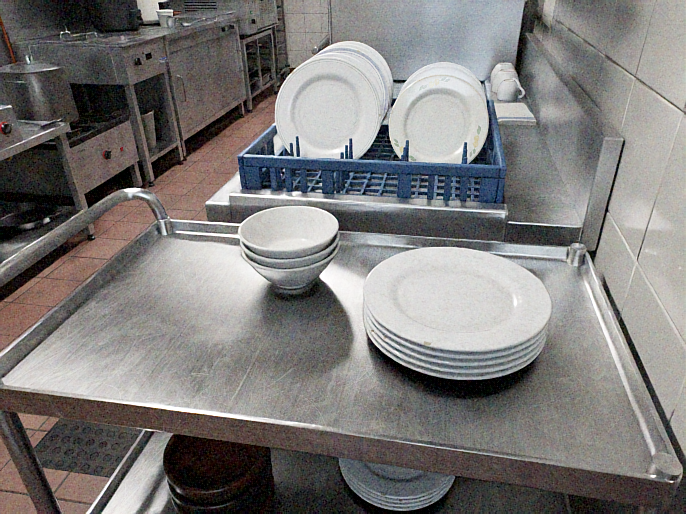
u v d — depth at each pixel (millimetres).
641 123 749
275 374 640
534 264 852
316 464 941
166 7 3942
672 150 640
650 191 695
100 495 876
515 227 910
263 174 1117
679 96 635
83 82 3183
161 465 949
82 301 785
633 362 614
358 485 859
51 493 728
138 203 3234
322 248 756
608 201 864
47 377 647
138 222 3000
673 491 487
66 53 3113
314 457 954
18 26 3215
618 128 847
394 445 525
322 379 630
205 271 857
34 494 708
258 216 829
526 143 1274
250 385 625
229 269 861
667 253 629
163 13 3762
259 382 629
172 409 566
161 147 3612
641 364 680
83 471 1537
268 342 694
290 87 1151
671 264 616
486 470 517
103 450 1597
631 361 615
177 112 3700
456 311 657
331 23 1971
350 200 952
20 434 663
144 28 3752
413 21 1912
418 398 600
